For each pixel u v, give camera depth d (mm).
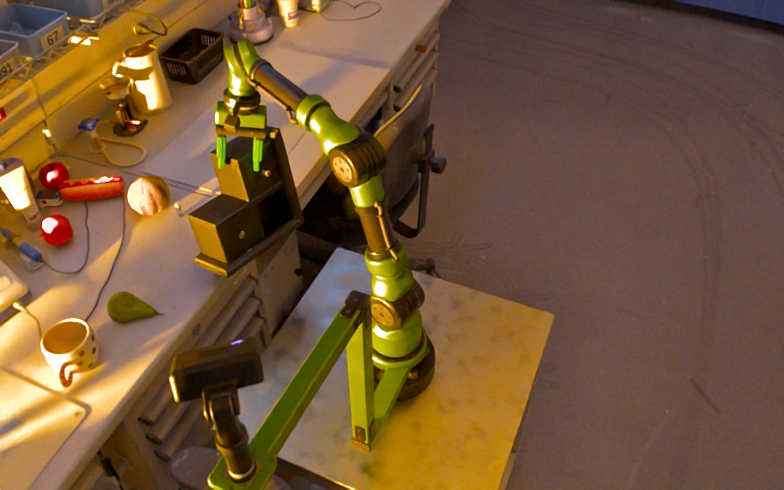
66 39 1378
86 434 1171
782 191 2935
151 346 1310
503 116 3374
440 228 2777
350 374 1055
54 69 1671
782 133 3259
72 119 1793
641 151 3150
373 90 1976
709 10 4118
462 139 3235
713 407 2153
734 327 2389
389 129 1783
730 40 3954
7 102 1561
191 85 2013
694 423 2112
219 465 763
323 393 1370
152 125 1861
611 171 3043
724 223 2786
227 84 2016
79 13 1436
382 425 1231
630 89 3546
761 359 2285
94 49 1781
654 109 3407
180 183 1675
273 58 2117
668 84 3581
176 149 1770
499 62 3764
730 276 2569
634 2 4278
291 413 812
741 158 3109
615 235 2738
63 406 1209
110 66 1856
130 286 1425
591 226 2779
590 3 4300
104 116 1896
